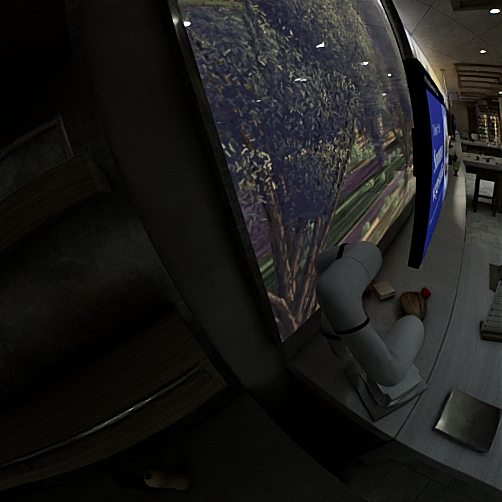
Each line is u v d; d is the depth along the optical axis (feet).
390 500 1.194
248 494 0.893
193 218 1.165
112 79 0.682
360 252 1.123
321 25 1.217
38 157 0.564
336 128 1.625
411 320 1.080
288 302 1.762
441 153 1.266
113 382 0.724
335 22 1.307
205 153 1.088
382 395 1.234
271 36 1.003
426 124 0.779
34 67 0.367
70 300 0.791
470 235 6.365
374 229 2.653
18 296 0.598
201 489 0.952
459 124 17.419
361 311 0.935
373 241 2.729
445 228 3.132
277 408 2.554
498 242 5.172
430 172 0.902
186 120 0.983
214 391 0.701
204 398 0.678
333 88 1.489
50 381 0.714
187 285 1.242
